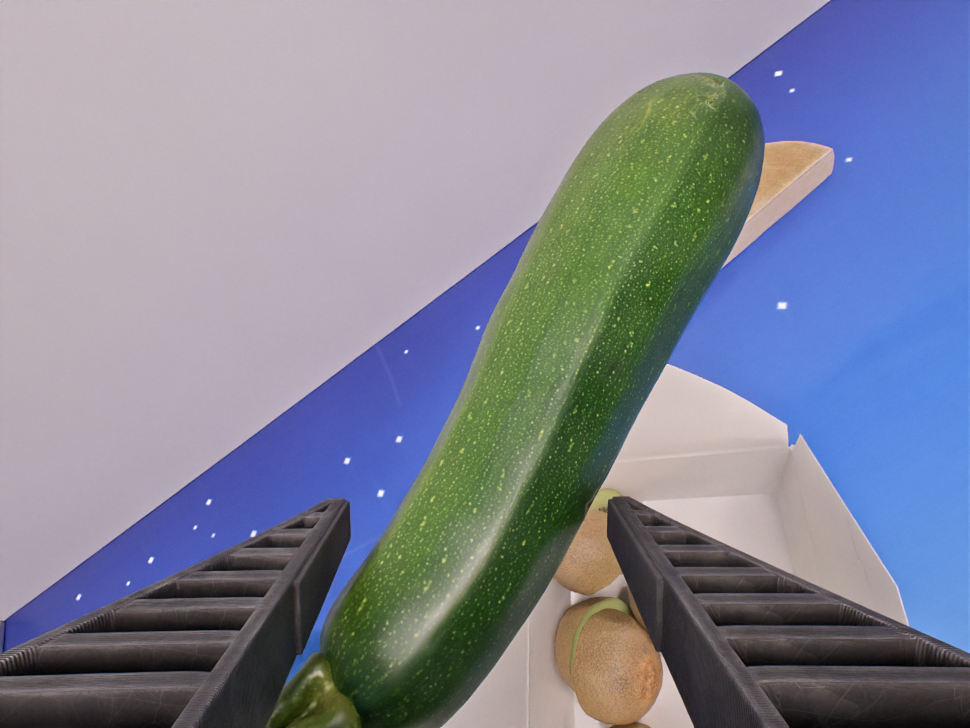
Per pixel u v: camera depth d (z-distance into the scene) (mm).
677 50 505
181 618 87
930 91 460
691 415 316
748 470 353
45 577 613
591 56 472
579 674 325
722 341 438
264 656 83
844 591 255
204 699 67
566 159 533
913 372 376
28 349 435
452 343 547
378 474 514
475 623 108
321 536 112
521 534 114
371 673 103
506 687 311
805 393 397
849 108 483
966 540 328
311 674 106
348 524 131
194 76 361
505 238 567
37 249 390
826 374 397
